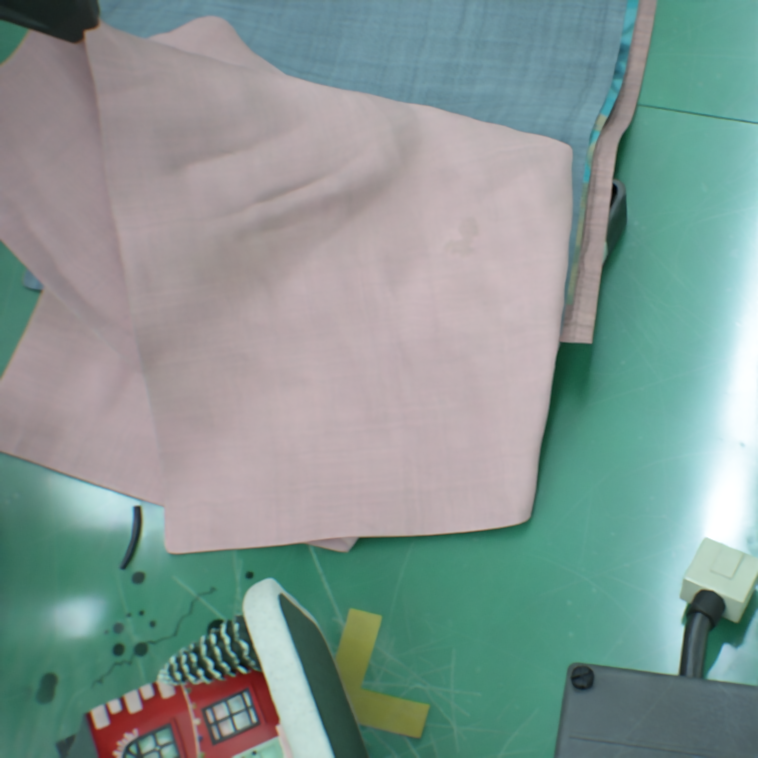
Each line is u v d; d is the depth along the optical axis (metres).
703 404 0.690
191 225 0.630
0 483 0.695
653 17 0.766
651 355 0.700
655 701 0.596
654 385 0.695
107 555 0.679
